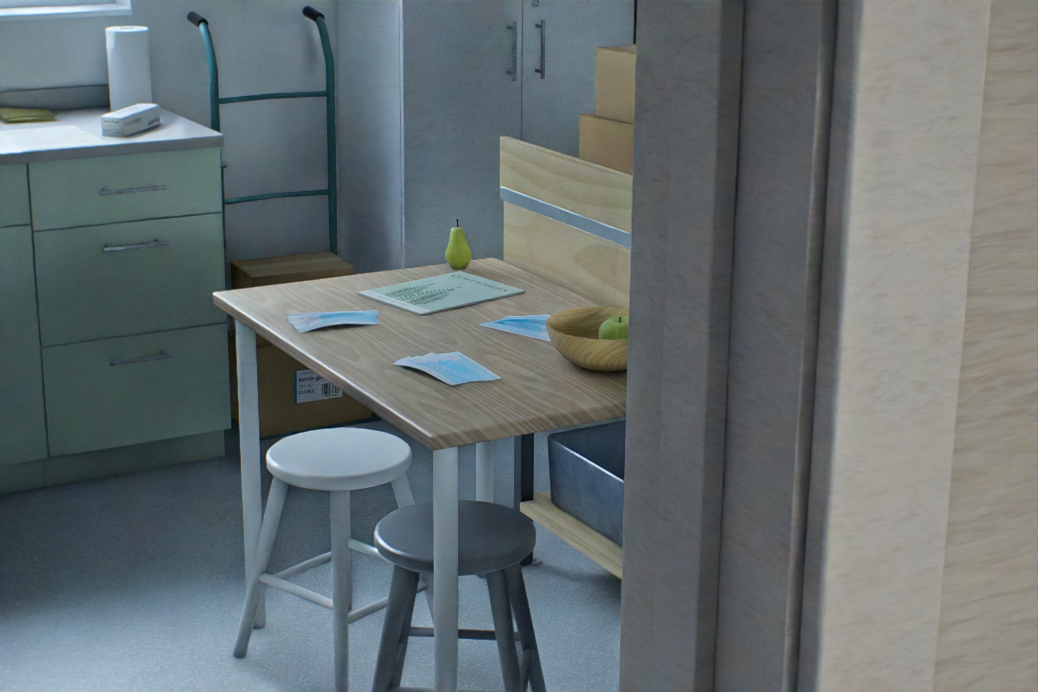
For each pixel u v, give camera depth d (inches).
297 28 202.01
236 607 152.39
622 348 119.02
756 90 26.83
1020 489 29.96
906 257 26.54
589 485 152.01
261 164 204.08
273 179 205.30
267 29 200.24
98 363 176.24
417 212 195.65
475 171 197.99
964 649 30.29
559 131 202.13
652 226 29.87
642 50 29.41
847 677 28.23
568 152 203.45
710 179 27.39
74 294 173.19
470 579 158.49
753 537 28.49
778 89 26.35
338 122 207.31
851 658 28.16
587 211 139.86
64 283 172.40
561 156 142.29
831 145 25.81
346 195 208.13
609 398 116.10
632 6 202.71
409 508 127.66
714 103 27.02
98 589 155.69
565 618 150.86
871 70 25.27
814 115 25.70
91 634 147.06
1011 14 27.09
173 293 178.32
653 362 30.42
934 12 25.59
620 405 115.25
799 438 27.14
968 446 29.05
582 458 152.23
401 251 196.81
